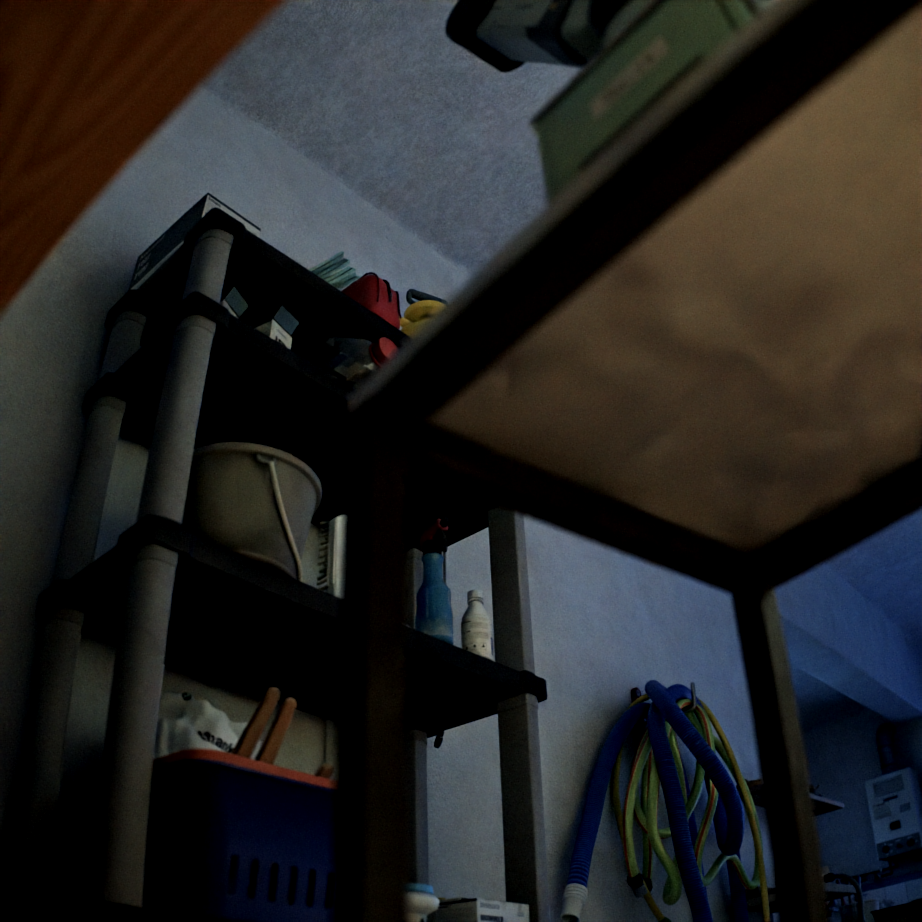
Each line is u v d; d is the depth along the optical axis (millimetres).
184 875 1040
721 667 3465
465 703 1833
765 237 485
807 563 739
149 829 1123
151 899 1080
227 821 1076
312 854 1145
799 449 651
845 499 710
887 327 543
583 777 2512
